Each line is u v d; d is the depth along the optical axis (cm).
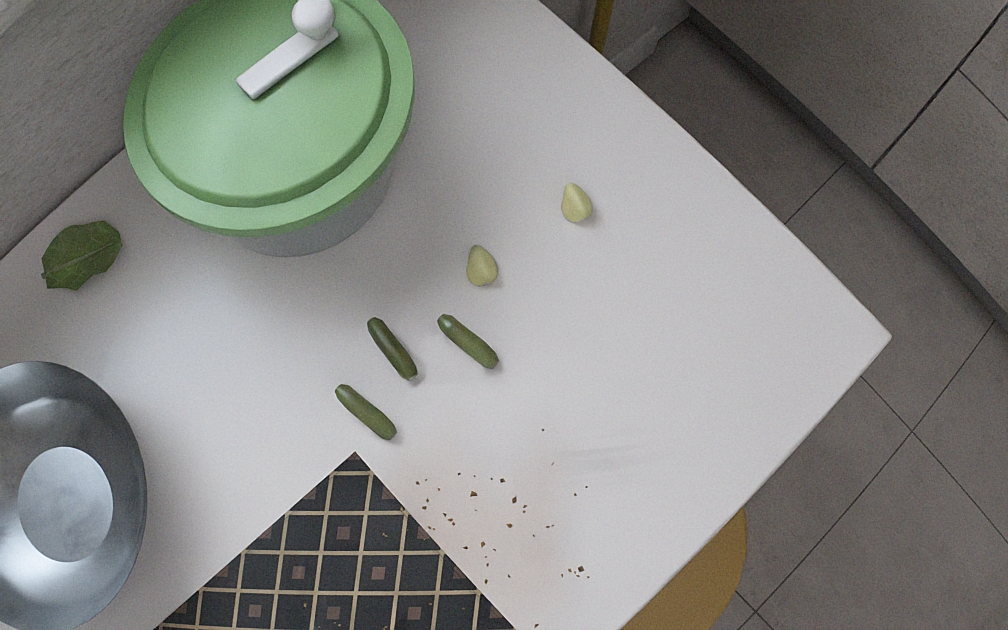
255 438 66.0
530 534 64.4
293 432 66.2
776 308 70.4
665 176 73.7
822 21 129.0
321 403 67.0
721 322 69.9
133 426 65.8
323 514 64.3
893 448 142.6
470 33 77.6
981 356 148.1
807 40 135.4
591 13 132.3
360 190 59.2
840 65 133.0
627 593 63.2
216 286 69.6
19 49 55.3
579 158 74.0
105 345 67.8
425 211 72.1
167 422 66.1
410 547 63.7
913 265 153.2
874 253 153.7
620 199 72.9
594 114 75.4
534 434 66.7
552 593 63.1
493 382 67.9
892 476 141.1
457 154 73.8
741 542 93.0
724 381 68.4
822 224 155.0
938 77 116.0
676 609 90.6
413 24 77.8
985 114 112.5
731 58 165.4
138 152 59.0
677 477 66.0
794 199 156.4
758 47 147.4
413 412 67.0
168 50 60.8
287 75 60.0
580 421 67.1
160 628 61.0
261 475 65.1
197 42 61.0
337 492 64.8
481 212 72.2
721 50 165.9
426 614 62.3
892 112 130.3
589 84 76.3
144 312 68.8
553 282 70.5
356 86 59.9
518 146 74.2
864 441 142.9
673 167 74.0
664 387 68.1
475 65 76.6
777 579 135.5
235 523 63.9
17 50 55.2
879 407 144.8
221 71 60.1
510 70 76.5
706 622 90.2
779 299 70.6
